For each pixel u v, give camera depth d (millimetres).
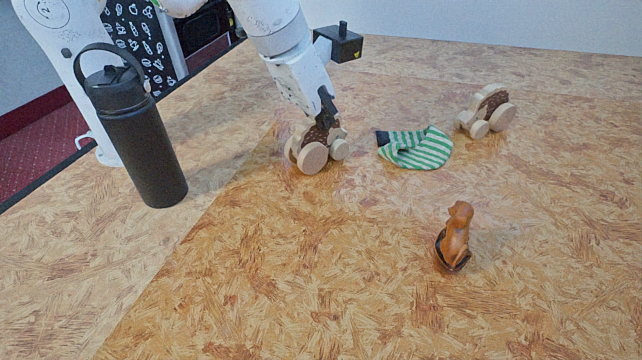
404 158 600
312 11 1157
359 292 409
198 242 472
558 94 792
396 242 466
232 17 2736
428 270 431
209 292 412
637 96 780
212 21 2459
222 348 361
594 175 568
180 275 431
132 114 416
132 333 375
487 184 555
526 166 589
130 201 539
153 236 483
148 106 432
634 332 367
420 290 410
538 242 463
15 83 2143
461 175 573
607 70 893
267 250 459
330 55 473
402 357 351
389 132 668
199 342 367
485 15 1009
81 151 652
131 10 1994
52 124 2255
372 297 404
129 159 454
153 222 503
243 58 998
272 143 656
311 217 505
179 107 774
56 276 434
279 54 414
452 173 578
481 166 591
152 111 439
